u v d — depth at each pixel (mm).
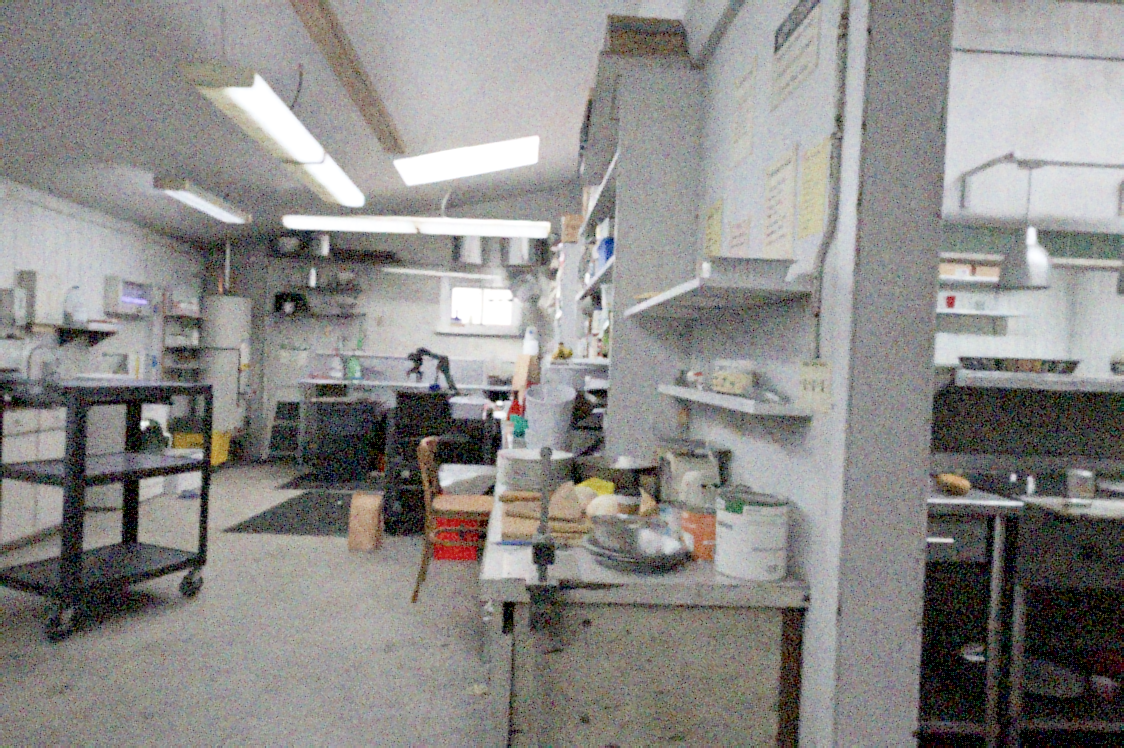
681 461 2137
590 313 4219
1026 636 2786
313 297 7965
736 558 1560
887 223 1381
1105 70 2757
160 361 6866
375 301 8009
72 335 5371
